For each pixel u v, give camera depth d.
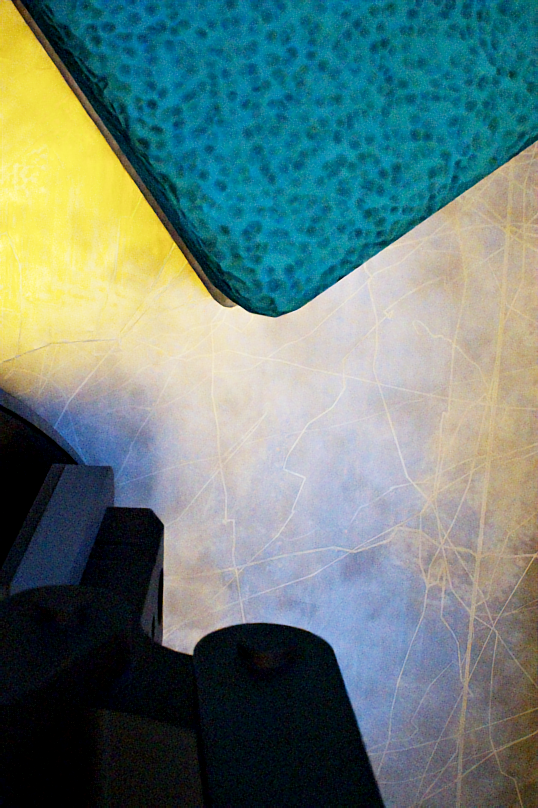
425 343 0.209
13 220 0.192
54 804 0.130
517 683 0.223
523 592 0.220
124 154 0.181
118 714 0.125
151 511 0.168
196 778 0.124
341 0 0.165
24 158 0.191
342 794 0.105
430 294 0.207
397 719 0.219
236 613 0.210
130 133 0.166
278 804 0.103
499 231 0.208
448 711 0.221
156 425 0.202
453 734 0.222
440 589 0.217
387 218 0.172
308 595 0.212
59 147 0.192
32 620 0.129
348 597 0.214
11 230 0.192
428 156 0.171
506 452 0.215
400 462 0.211
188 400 0.202
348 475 0.210
